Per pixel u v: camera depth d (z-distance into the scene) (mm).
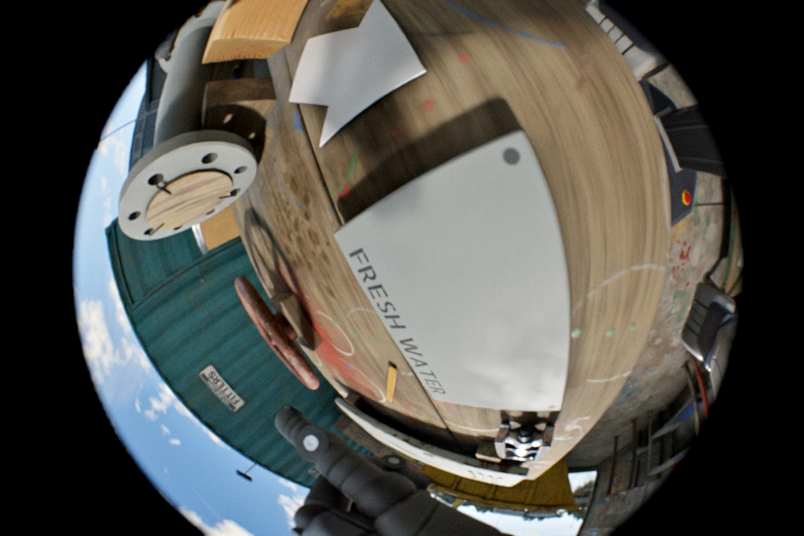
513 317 91
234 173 139
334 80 85
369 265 129
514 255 77
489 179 69
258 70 107
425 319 126
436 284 107
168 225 100
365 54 67
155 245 837
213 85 55
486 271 88
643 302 53
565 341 78
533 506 669
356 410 392
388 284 128
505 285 86
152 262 803
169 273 1017
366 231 117
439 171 78
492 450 198
